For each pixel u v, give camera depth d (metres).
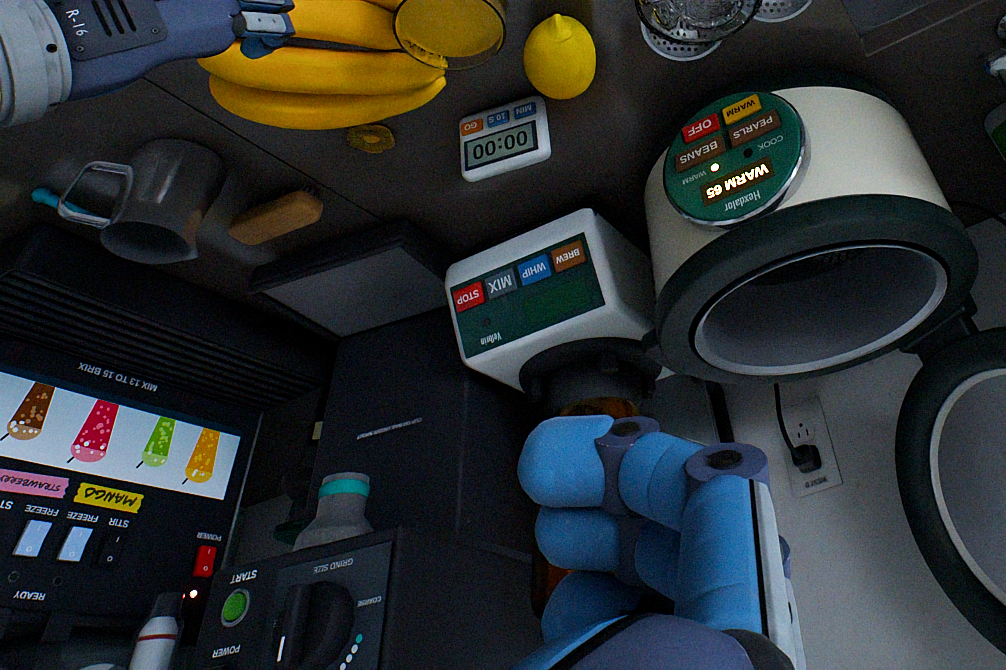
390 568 0.536
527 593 0.698
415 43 0.416
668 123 0.713
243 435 0.862
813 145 0.588
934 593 0.749
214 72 0.474
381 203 0.721
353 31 0.487
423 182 0.709
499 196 0.747
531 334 0.691
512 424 0.794
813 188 0.555
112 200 0.647
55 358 0.713
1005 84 0.654
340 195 0.703
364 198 0.710
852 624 0.765
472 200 0.744
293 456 1.143
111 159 0.611
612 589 0.117
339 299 0.761
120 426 0.740
